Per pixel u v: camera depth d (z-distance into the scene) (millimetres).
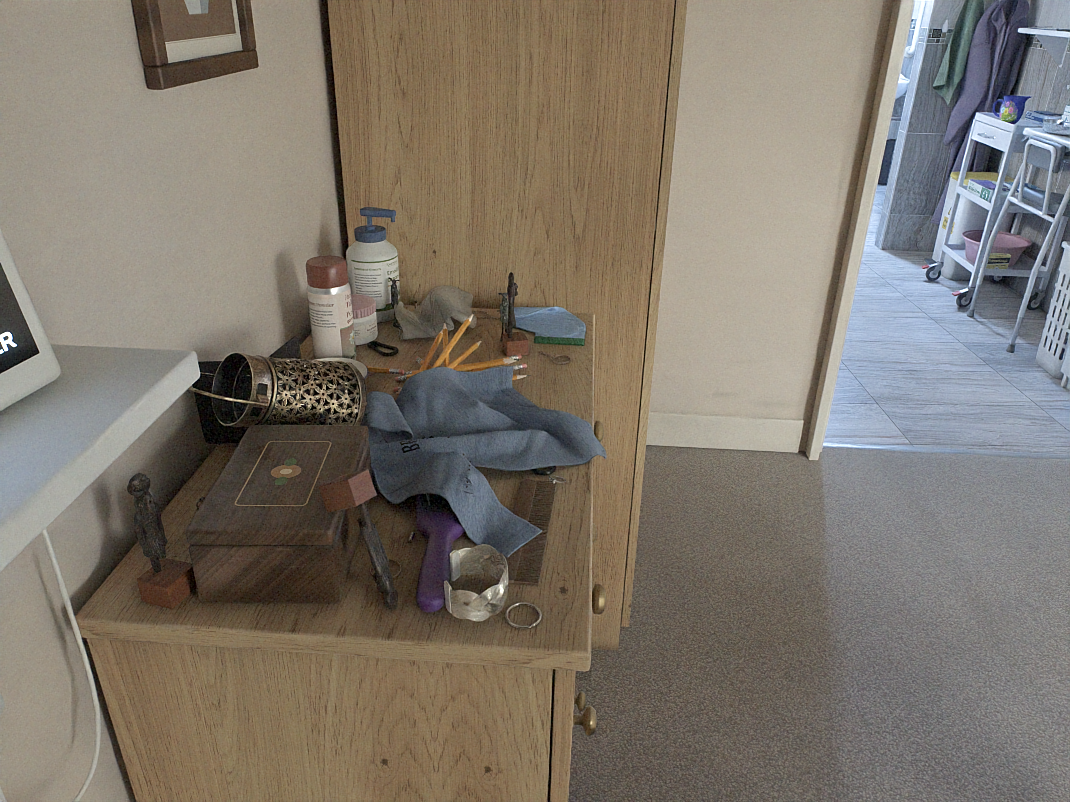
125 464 813
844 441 2751
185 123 900
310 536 691
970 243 4007
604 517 1699
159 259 859
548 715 728
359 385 935
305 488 748
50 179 679
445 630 698
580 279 1469
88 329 741
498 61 1314
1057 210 3241
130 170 797
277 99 1159
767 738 1652
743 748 1629
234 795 810
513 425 1004
